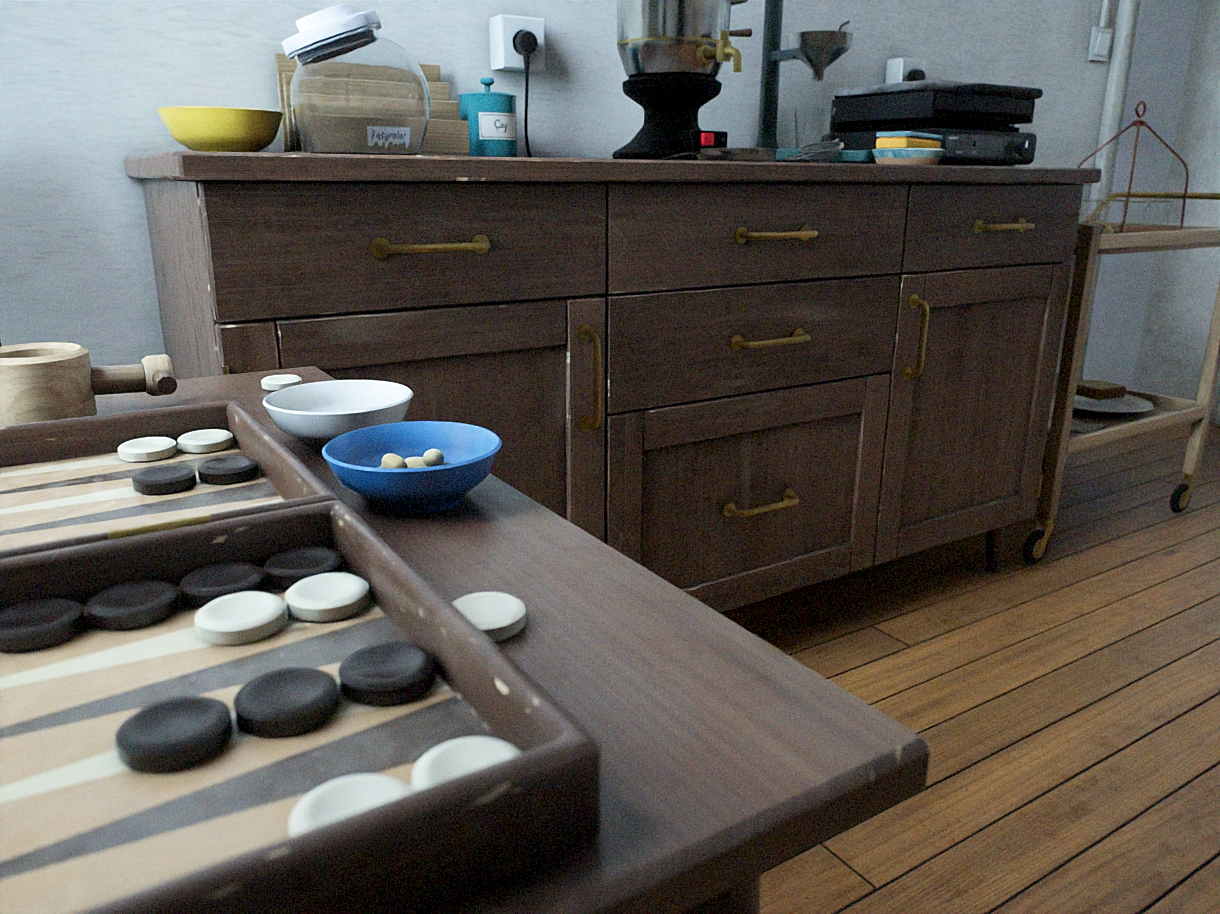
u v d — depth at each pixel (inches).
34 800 10.35
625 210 49.01
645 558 56.17
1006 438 73.70
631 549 55.04
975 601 75.27
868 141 68.85
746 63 72.77
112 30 49.86
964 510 72.70
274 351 41.00
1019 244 68.00
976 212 64.48
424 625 13.32
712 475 57.48
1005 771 53.73
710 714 12.69
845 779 11.43
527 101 61.17
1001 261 67.34
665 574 57.39
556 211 46.82
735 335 55.21
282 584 15.56
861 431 63.75
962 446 70.79
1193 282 130.30
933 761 54.60
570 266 48.05
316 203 40.41
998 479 74.51
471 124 58.36
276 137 55.60
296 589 14.89
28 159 49.26
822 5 75.42
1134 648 67.93
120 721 11.85
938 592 76.85
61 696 12.40
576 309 48.88
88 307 52.47
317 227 40.68
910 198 60.56
